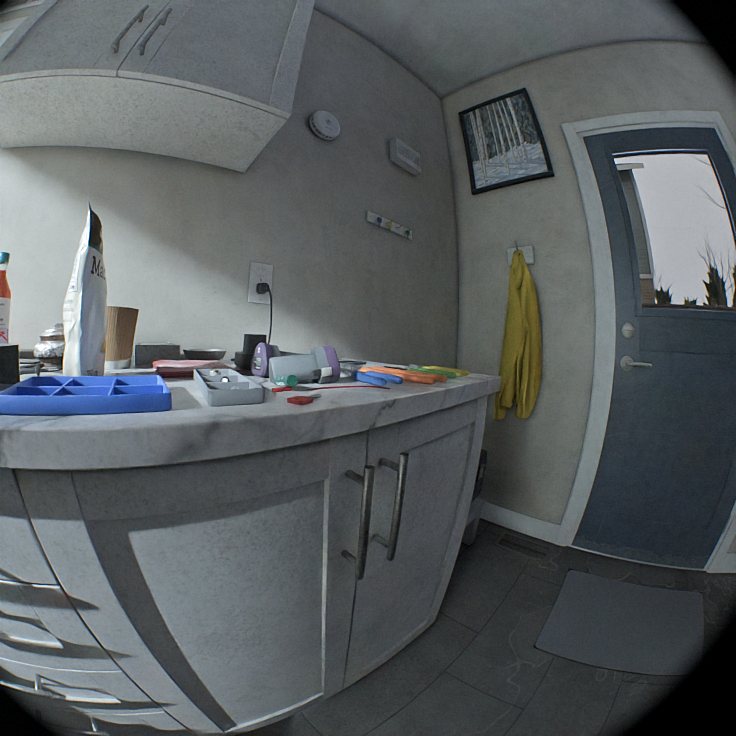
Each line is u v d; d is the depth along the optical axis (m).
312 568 0.302
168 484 0.195
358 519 0.335
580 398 0.956
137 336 0.587
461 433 0.513
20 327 0.382
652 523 0.545
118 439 0.153
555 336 1.066
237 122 0.497
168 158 0.580
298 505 0.287
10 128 0.202
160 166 0.571
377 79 1.059
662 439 0.611
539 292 1.124
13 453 0.097
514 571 0.824
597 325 0.889
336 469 0.307
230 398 0.247
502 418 1.191
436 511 0.483
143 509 0.179
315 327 0.916
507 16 0.603
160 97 0.360
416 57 1.109
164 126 0.456
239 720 0.197
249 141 0.576
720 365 0.390
